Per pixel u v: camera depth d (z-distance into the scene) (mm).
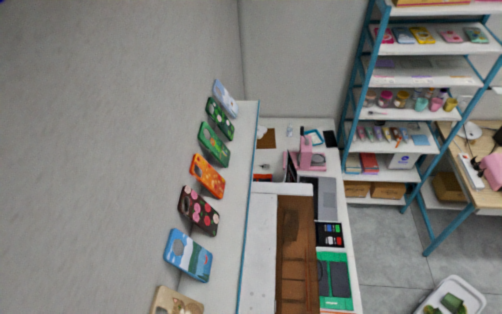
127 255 480
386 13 1250
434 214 2384
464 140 1872
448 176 2209
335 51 1711
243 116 1135
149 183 555
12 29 262
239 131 1082
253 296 953
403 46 1402
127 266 481
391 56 1678
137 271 517
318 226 1428
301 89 1929
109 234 426
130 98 474
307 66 1799
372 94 1679
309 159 1693
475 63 1693
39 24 292
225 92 1101
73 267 352
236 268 751
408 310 1940
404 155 2033
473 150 1814
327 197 1632
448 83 1488
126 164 468
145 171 536
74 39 342
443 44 1393
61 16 320
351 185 2239
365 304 1978
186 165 776
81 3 352
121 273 463
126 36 456
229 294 710
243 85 1924
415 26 1522
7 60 259
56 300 326
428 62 1619
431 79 1515
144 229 539
